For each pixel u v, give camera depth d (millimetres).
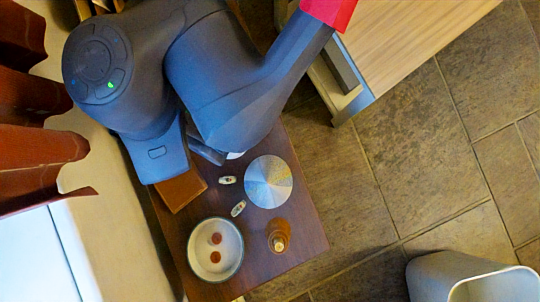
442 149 1768
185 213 943
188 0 422
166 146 520
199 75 417
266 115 426
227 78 413
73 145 518
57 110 544
